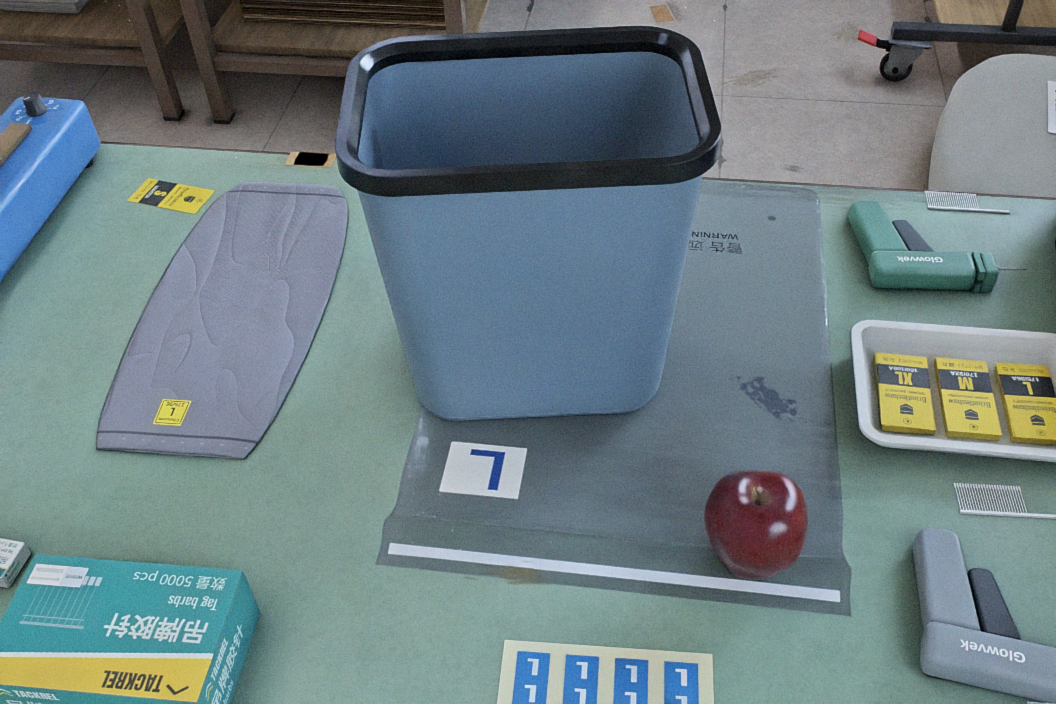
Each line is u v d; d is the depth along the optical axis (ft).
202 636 2.465
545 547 2.838
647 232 2.579
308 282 3.606
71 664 2.426
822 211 3.802
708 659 2.591
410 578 2.785
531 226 2.552
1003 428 3.060
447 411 3.081
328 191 3.960
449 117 2.981
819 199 3.852
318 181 4.033
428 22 8.432
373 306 3.530
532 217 2.531
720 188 3.916
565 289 2.715
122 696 2.373
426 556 2.831
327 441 3.125
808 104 8.698
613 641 2.637
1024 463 2.981
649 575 2.766
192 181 4.061
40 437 3.174
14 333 3.497
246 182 4.017
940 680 2.536
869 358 3.270
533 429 3.128
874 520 2.864
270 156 4.160
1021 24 8.576
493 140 3.037
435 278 2.672
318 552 2.852
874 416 3.104
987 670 2.457
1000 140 6.940
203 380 3.297
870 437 2.966
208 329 3.458
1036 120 7.021
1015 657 2.471
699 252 3.665
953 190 6.848
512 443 3.093
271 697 2.563
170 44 9.748
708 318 3.433
